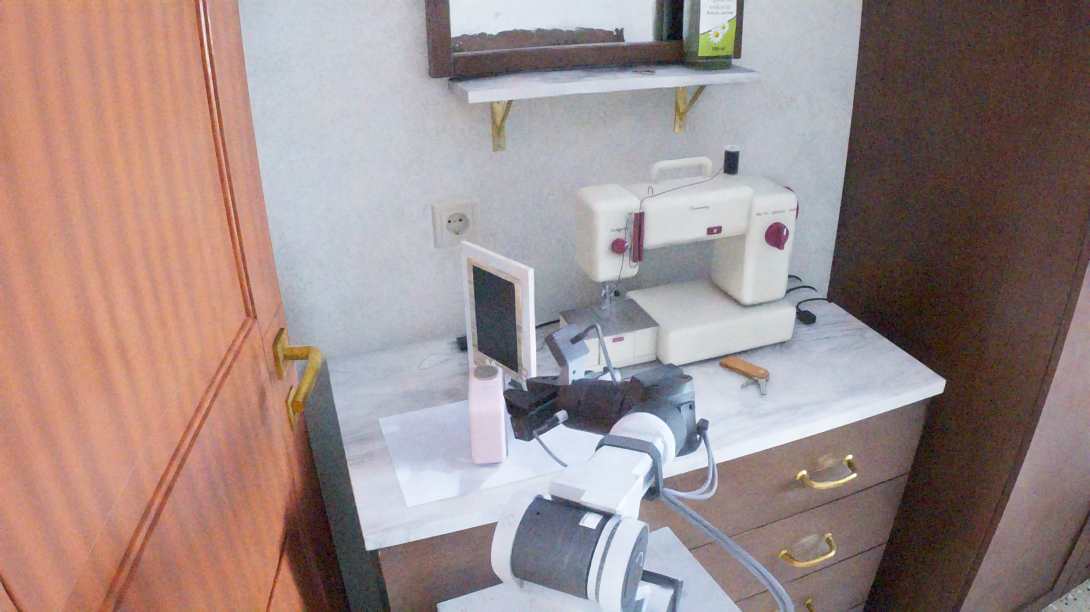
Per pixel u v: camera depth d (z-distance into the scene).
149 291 0.578
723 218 1.169
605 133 1.293
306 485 1.030
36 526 0.384
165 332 0.607
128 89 0.539
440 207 1.241
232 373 0.761
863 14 1.352
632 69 1.204
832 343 1.284
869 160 1.427
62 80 0.437
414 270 1.283
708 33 1.165
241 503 0.753
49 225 0.425
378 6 1.078
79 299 0.463
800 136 1.433
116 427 0.504
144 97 0.570
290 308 1.235
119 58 0.521
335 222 1.200
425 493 0.961
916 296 1.365
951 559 1.343
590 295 1.424
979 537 1.266
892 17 1.280
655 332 1.217
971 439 1.269
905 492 1.463
